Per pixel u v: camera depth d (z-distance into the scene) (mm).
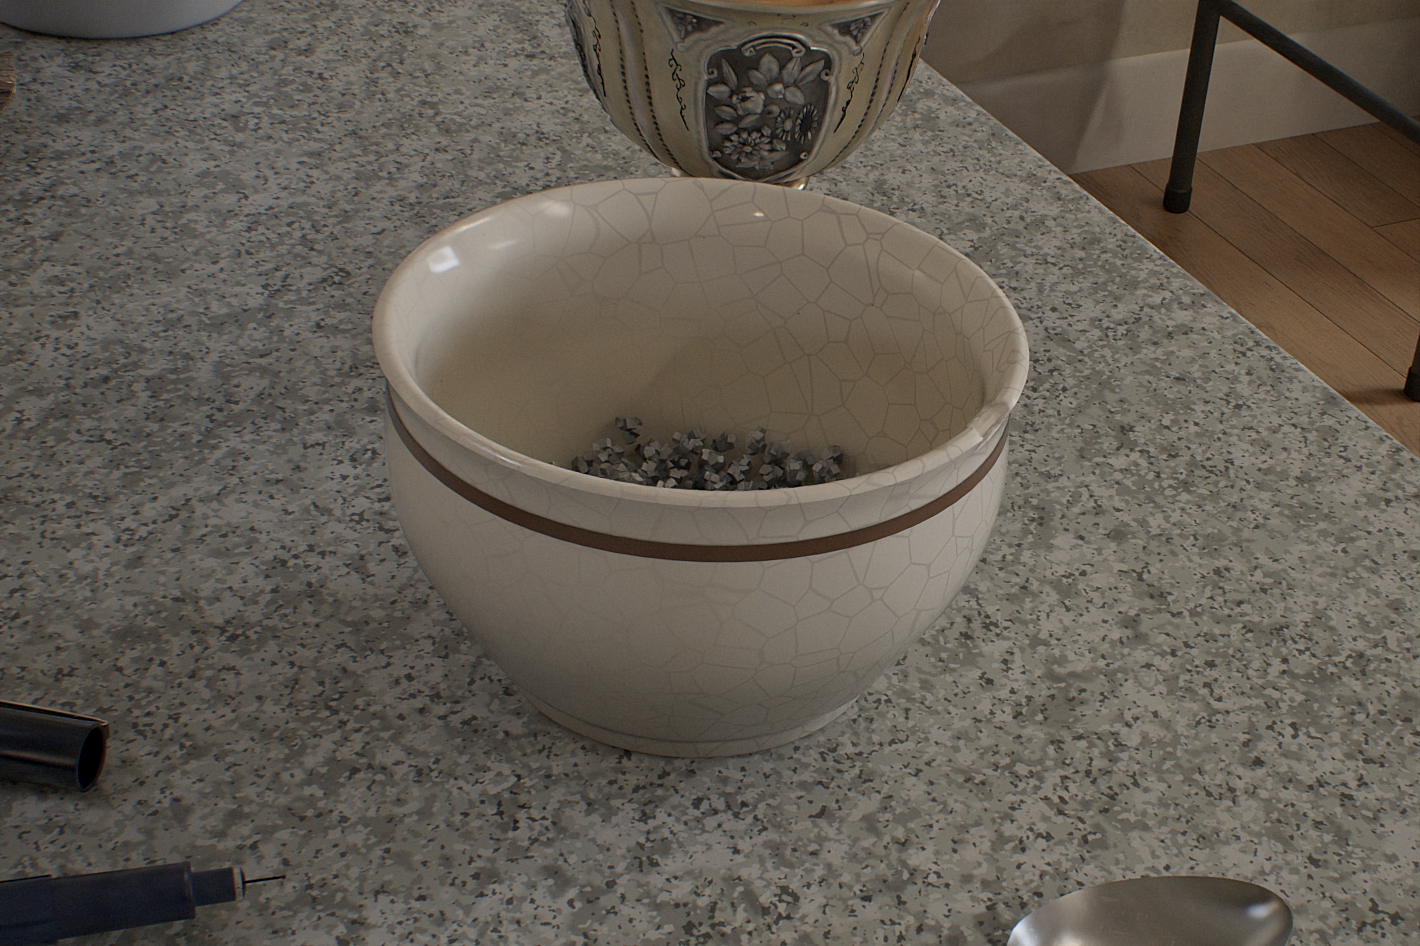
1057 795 383
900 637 367
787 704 367
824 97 448
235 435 445
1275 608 431
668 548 338
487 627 360
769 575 343
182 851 353
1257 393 494
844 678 367
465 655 398
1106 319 514
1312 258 2532
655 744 379
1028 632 418
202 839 356
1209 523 452
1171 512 454
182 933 339
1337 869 375
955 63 2507
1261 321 2406
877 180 559
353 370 468
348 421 453
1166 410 485
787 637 350
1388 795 391
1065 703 403
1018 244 539
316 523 424
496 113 569
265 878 342
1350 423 488
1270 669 416
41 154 529
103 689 382
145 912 334
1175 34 2636
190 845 354
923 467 345
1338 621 430
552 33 610
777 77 441
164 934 339
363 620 403
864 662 365
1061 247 540
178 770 368
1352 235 2587
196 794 364
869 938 352
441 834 361
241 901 346
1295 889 370
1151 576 436
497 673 395
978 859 368
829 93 447
